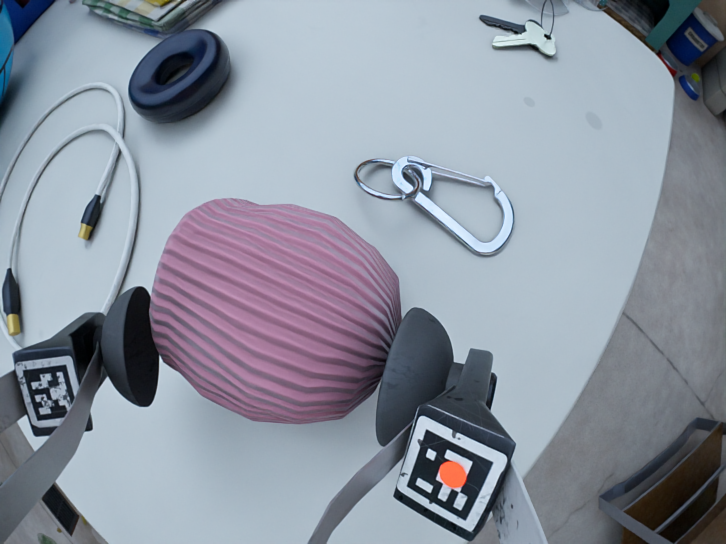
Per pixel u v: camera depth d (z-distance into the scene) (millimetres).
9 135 166
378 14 164
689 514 548
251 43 162
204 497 122
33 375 51
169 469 124
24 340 135
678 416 774
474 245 136
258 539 118
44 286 141
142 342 104
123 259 137
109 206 147
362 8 166
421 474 54
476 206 142
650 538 442
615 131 149
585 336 131
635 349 828
